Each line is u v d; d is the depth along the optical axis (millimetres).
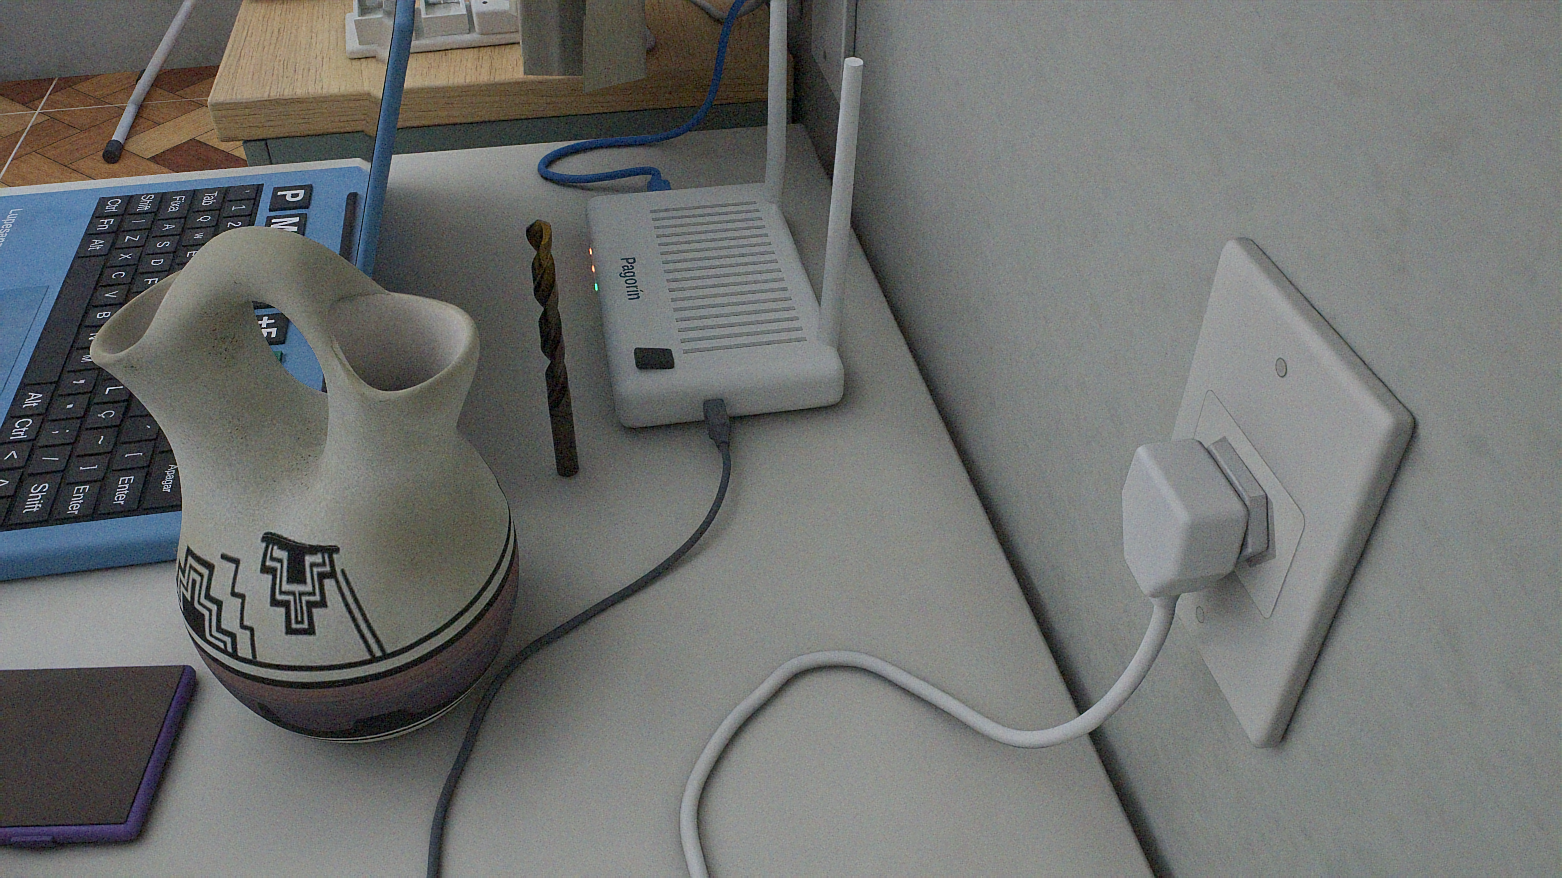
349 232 694
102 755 445
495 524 447
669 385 590
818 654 491
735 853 431
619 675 489
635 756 461
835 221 569
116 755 445
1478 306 260
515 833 435
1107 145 424
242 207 725
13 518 526
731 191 729
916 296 674
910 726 473
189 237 700
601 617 512
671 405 594
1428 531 284
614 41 708
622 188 783
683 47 876
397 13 417
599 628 507
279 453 413
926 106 618
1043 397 509
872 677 491
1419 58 268
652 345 612
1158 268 399
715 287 652
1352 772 324
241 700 431
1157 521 340
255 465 408
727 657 497
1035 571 541
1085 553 484
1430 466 281
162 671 475
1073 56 443
